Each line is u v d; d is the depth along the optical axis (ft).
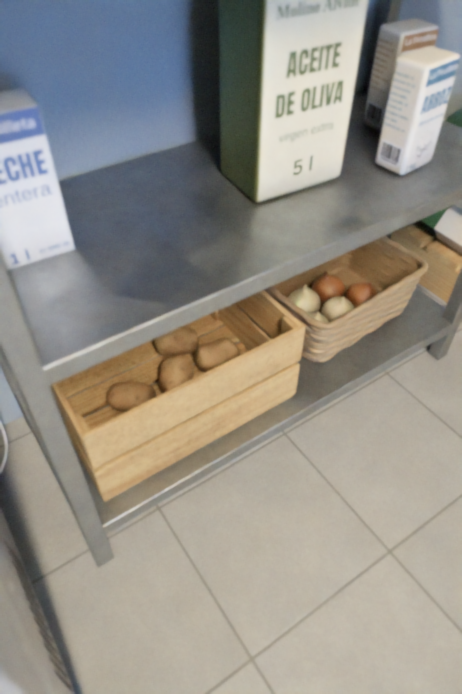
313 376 3.505
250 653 2.717
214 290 2.191
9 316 1.672
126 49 2.648
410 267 3.788
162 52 2.760
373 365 3.575
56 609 2.862
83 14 2.445
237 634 2.779
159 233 2.477
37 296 2.162
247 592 2.926
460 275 3.623
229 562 3.041
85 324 2.047
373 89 3.120
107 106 2.766
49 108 2.608
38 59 2.451
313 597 2.909
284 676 2.646
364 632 2.787
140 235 2.465
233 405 3.008
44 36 2.408
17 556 2.777
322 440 3.621
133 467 2.806
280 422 3.246
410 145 2.725
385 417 3.758
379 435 3.651
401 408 3.813
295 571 3.006
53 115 2.639
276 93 2.296
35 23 2.358
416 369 4.075
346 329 3.423
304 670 2.665
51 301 2.140
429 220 4.484
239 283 2.225
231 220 2.555
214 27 2.839
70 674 2.650
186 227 2.512
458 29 3.909
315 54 2.273
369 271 4.102
